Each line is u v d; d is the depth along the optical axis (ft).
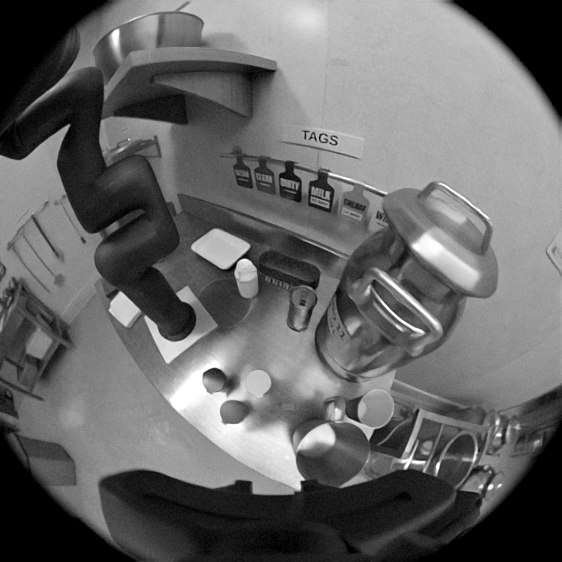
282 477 0.758
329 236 1.885
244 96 1.111
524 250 0.560
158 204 0.795
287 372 1.317
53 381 2.250
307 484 0.270
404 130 0.832
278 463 0.839
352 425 0.687
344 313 0.872
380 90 0.711
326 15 0.350
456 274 0.369
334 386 1.233
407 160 0.971
